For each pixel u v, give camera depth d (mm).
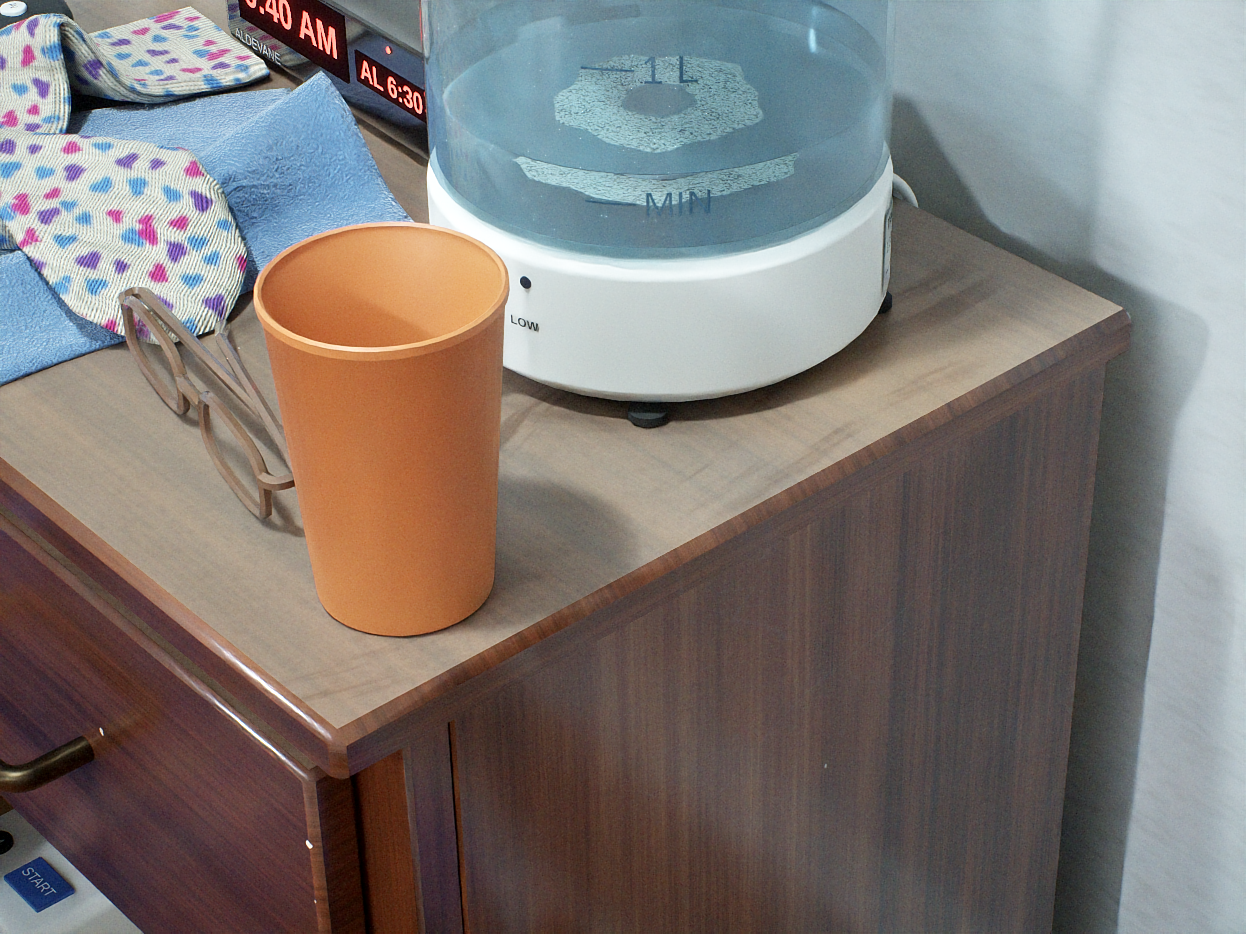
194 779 922
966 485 980
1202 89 1002
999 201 1109
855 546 950
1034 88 1068
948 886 1095
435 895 874
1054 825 1133
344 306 830
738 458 910
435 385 776
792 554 926
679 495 893
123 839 999
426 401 778
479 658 825
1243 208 1009
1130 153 1042
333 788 860
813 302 920
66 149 1012
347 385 772
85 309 967
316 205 1045
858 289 938
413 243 823
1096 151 1056
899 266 1014
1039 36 1055
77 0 1227
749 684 942
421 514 803
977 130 1103
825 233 913
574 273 899
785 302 912
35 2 1180
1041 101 1068
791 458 909
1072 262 1090
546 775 887
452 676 819
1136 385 1089
